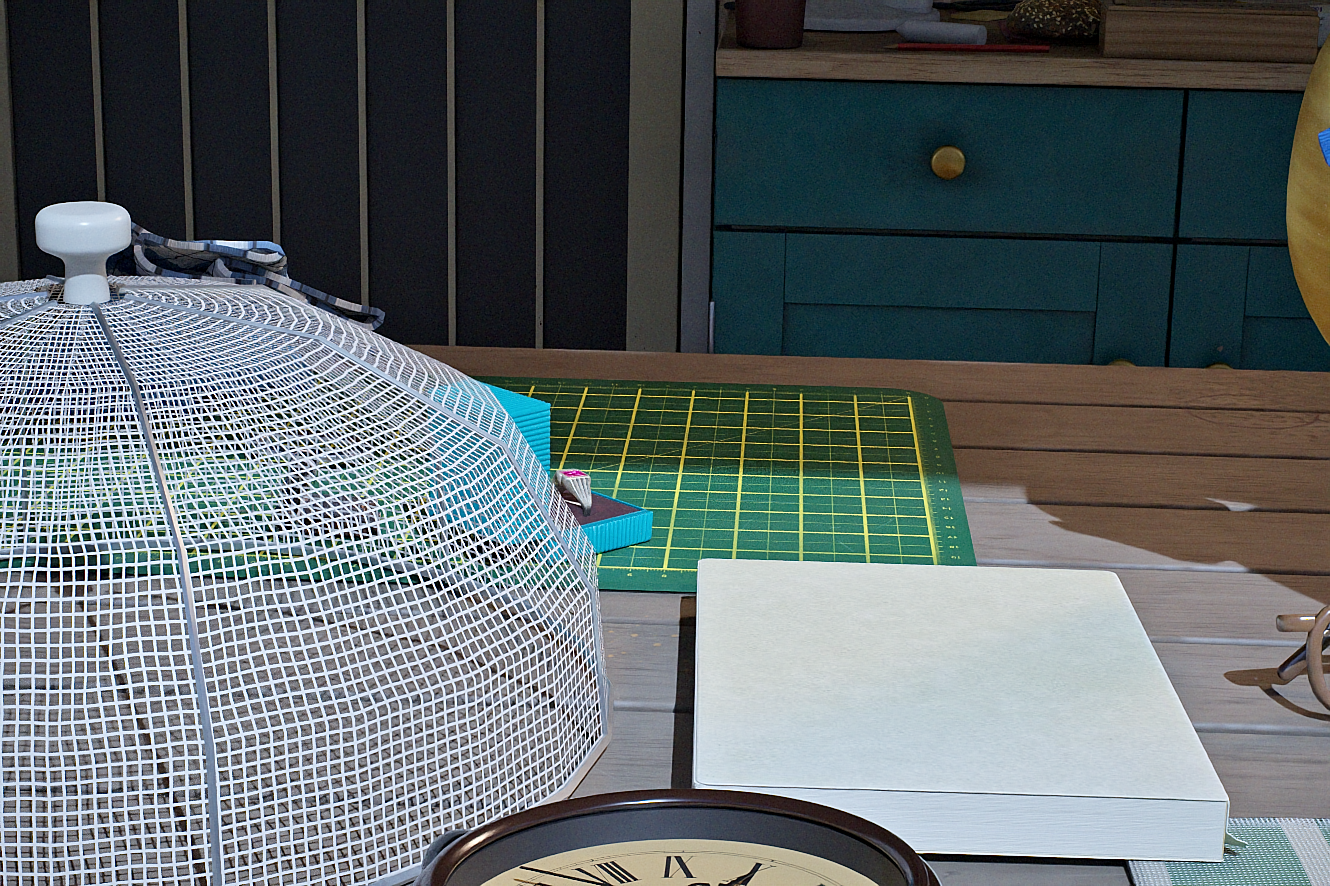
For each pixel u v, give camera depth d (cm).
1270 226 246.9
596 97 294.0
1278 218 246.6
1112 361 248.8
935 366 128.4
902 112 245.9
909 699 78.0
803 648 82.2
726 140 247.5
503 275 300.3
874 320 252.3
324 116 296.3
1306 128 83.6
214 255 124.7
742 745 73.9
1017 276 249.6
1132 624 85.5
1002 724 76.1
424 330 302.6
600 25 291.8
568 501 98.3
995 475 109.8
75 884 69.6
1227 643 90.4
